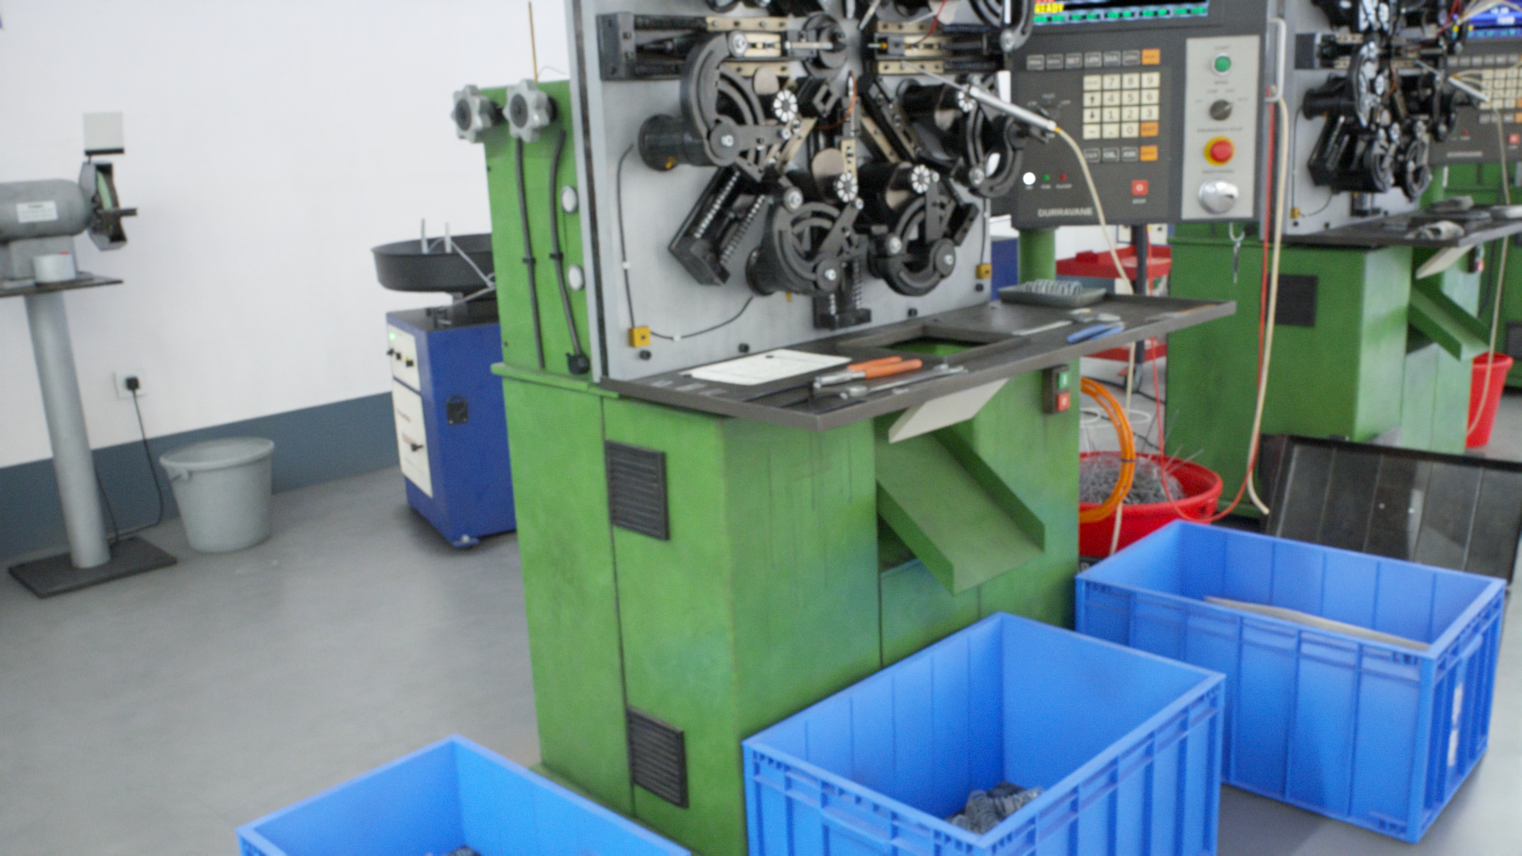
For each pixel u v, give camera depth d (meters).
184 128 3.894
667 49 1.733
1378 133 3.180
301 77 4.123
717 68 1.698
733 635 1.745
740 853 1.828
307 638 3.009
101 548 3.548
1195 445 3.497
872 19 1.980
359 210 4.327
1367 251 3.076
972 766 2.116
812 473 1.806
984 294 2.357
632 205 1.769
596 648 1.992
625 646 1.932
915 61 2.089
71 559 3.603
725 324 1.915
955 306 2.302
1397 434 3.296
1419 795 1.935
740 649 1.756
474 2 4.512
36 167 3.627
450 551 3.589
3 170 3.570
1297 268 3.193
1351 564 2.318
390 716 2.584
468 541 3.599
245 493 3.651
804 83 1.907
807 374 1.778
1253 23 2.186
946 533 1.950
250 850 1.724
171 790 2.323
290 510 4.062
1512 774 2.153
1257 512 3.384
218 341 4.061
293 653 2.925
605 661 1.981
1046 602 2.283
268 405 4.205
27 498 3.735
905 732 1.969
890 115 2.035
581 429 1.900
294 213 4.173
